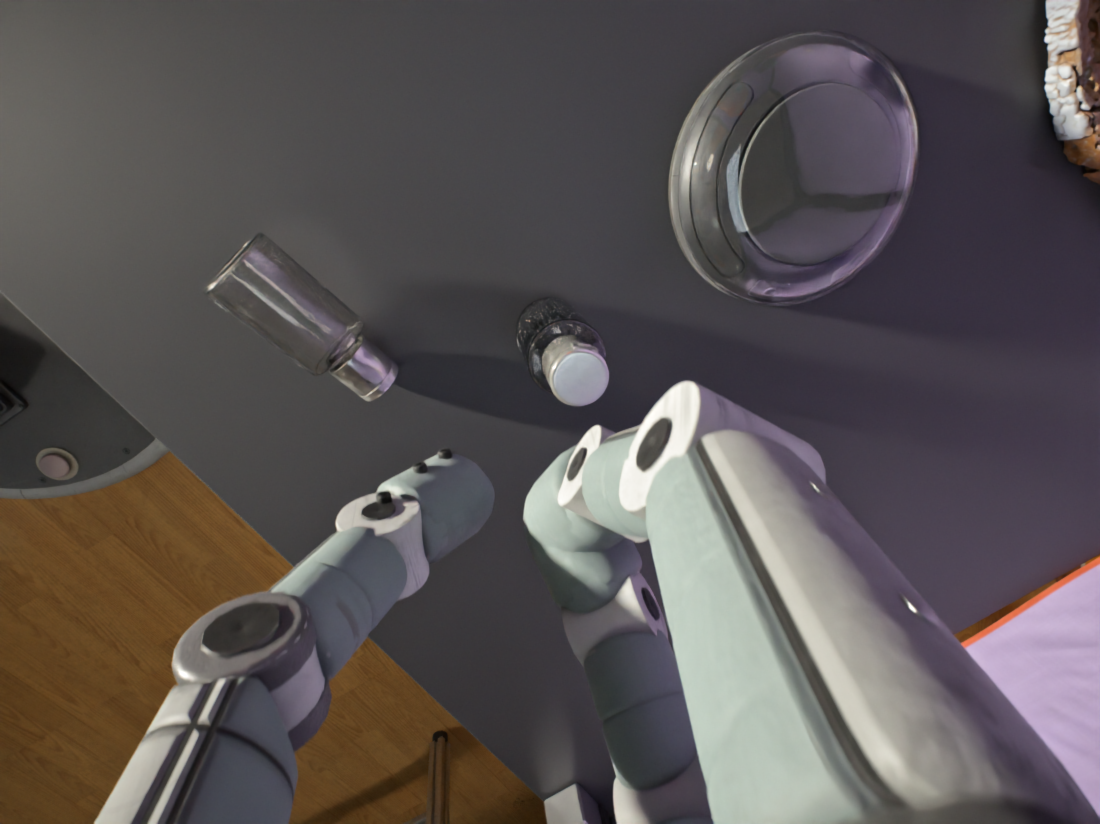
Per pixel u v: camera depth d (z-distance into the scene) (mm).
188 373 234
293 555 275
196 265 219
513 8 203
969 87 239
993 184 258
